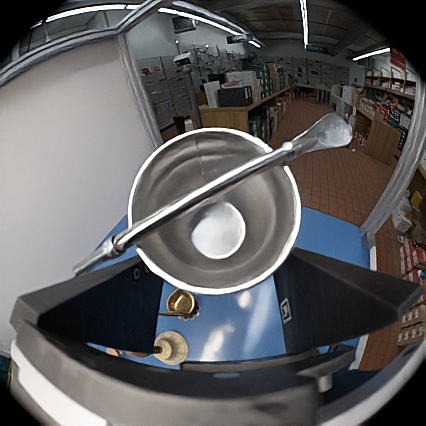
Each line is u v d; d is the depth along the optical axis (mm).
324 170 1690
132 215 66
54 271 362
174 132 3699
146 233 57
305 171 1732
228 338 271
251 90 1366
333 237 357
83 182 400
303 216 426
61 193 343
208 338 278
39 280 307
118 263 68
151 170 72
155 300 85
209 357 249
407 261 570
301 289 55
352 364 139
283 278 77
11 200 197
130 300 59
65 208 368
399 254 719
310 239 374
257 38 3707
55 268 365
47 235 327
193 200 56
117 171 498
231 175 57
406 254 612
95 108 329
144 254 61
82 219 433
